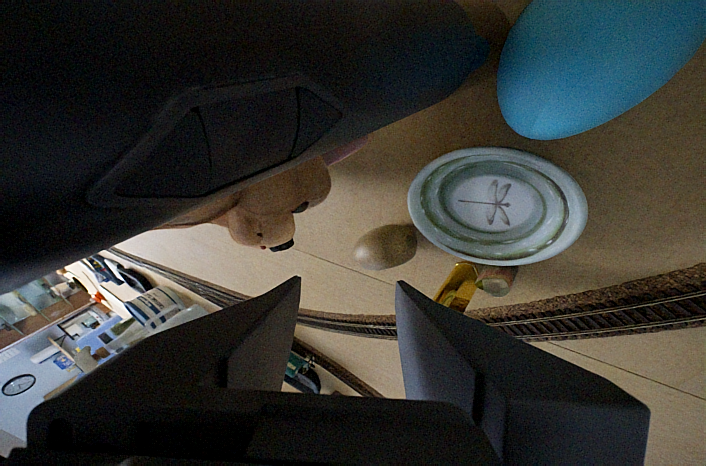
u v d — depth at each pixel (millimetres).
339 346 464
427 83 97
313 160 225
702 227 162
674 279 178
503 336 72
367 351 427
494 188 199
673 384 219
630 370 231
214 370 56
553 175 166
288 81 52
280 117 54
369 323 371
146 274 829
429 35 90
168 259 658
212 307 687
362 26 67
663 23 96
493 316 265
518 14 152
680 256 174
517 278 237
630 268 191
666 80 112
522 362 60
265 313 83
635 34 98
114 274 998
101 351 782
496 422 51
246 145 51
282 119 55
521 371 57
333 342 467
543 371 57
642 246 181
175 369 53
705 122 140
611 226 183
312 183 219
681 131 146
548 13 109
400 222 266
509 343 69
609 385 53
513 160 178
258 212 207
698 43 103
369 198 269
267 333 83
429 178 209
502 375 55
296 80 53
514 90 129
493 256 215
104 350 785
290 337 110
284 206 206
